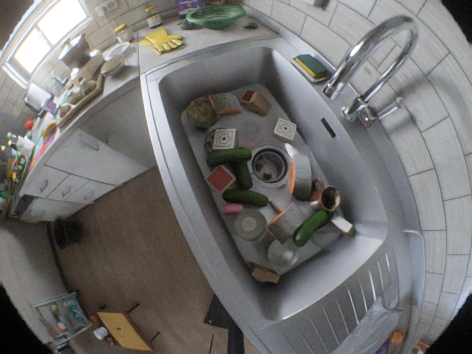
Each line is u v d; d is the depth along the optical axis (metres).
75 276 0.809
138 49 0.459
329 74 0.381
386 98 0.248
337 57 0.323
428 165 0.182
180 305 0.873
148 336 0.714
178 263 0.983
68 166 0.512
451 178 0.111
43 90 0.321
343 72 0.133
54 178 0.479
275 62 0.470
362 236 0.355
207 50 0.424
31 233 0.556
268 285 0.389
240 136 0.551
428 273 0.144
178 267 0.974
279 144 0.545
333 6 0.205
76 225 0.939
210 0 0.482
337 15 0.219
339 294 0.234
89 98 0.364
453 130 0.087
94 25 0.323
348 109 0.335
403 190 0.273
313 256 0.430
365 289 0.229
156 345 0.680
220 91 0.583
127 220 1.056
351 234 0.393
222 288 0.246
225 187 0.473
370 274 0.239
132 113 0.548
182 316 0.839
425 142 0.177
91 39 0.384
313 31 0.331
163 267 0.966
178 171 0.312
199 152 0.533
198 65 0.423
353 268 0.261
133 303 0.832
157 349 0.659
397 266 0.234
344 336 0.183
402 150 0.257
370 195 0.329
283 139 0.535
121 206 1.086
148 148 0.845
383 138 0.302
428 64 0.088
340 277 0.262
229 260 0.289
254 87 0.619
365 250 0.290
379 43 0.078
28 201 0.378
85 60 0.349
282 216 0.404
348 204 0.433
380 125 0.298
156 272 0.949
